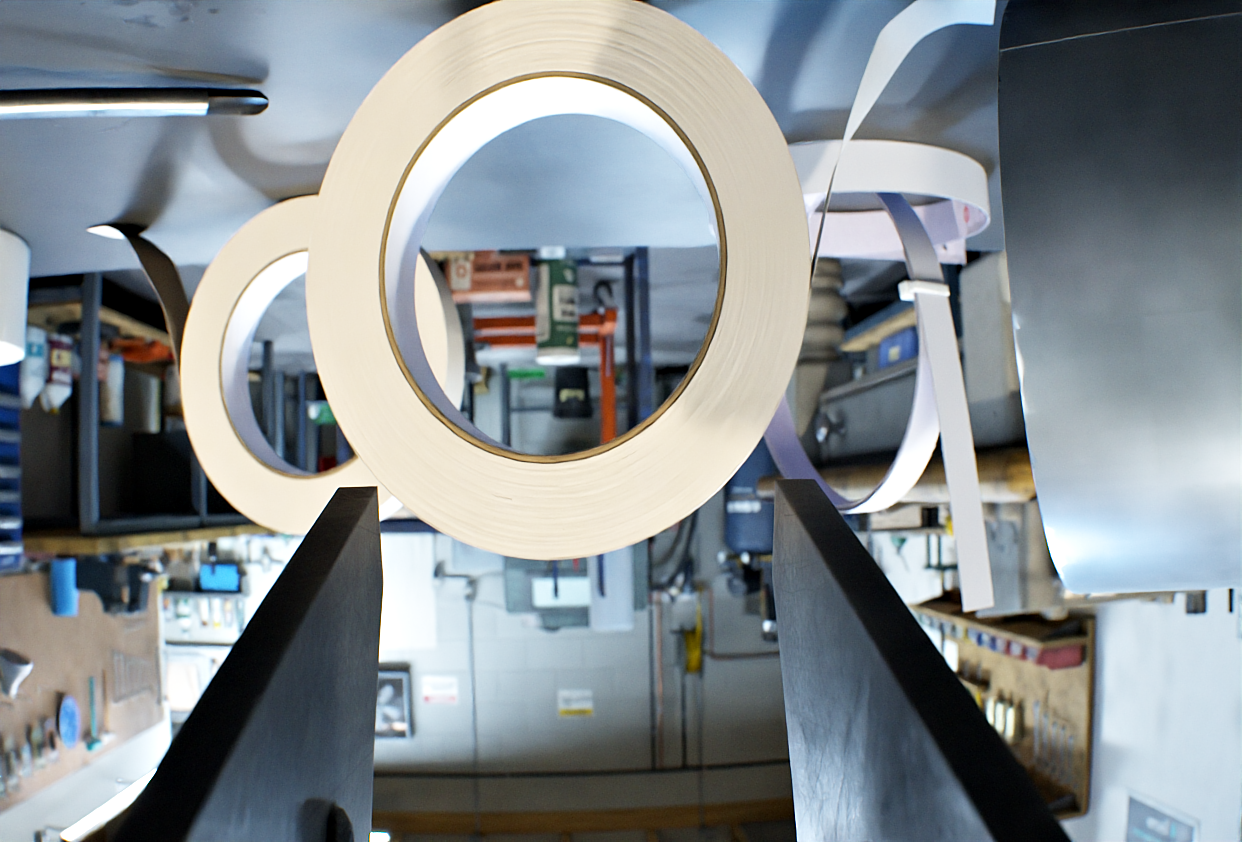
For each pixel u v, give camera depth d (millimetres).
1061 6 158
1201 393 134
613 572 2856
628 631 7226
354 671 97
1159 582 163
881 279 4212
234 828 58
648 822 7108
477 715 7114
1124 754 2946
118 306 4112
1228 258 128
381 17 198
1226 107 129
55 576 3800
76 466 4076
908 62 228
